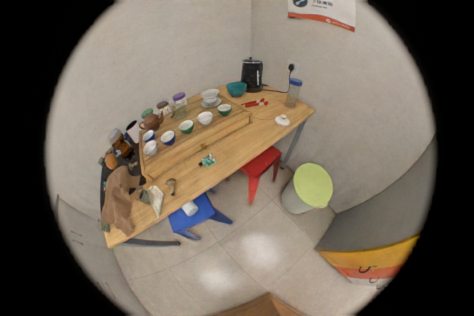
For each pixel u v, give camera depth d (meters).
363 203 0.524
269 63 0.719
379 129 0.319
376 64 0.161
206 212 0.546
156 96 0.577
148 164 0.339
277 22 0.419
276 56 0.634
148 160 0.349
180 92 0.616
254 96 0.709
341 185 0.718
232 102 0.553
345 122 0.514
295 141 0.868
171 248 0.702
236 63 0.780
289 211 0.920
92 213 0.414
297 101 0.691
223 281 0.557
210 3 0.287
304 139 0.872
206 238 0.801
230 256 0.711
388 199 0.258
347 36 0.194
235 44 0.644
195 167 0.399
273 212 0.939
